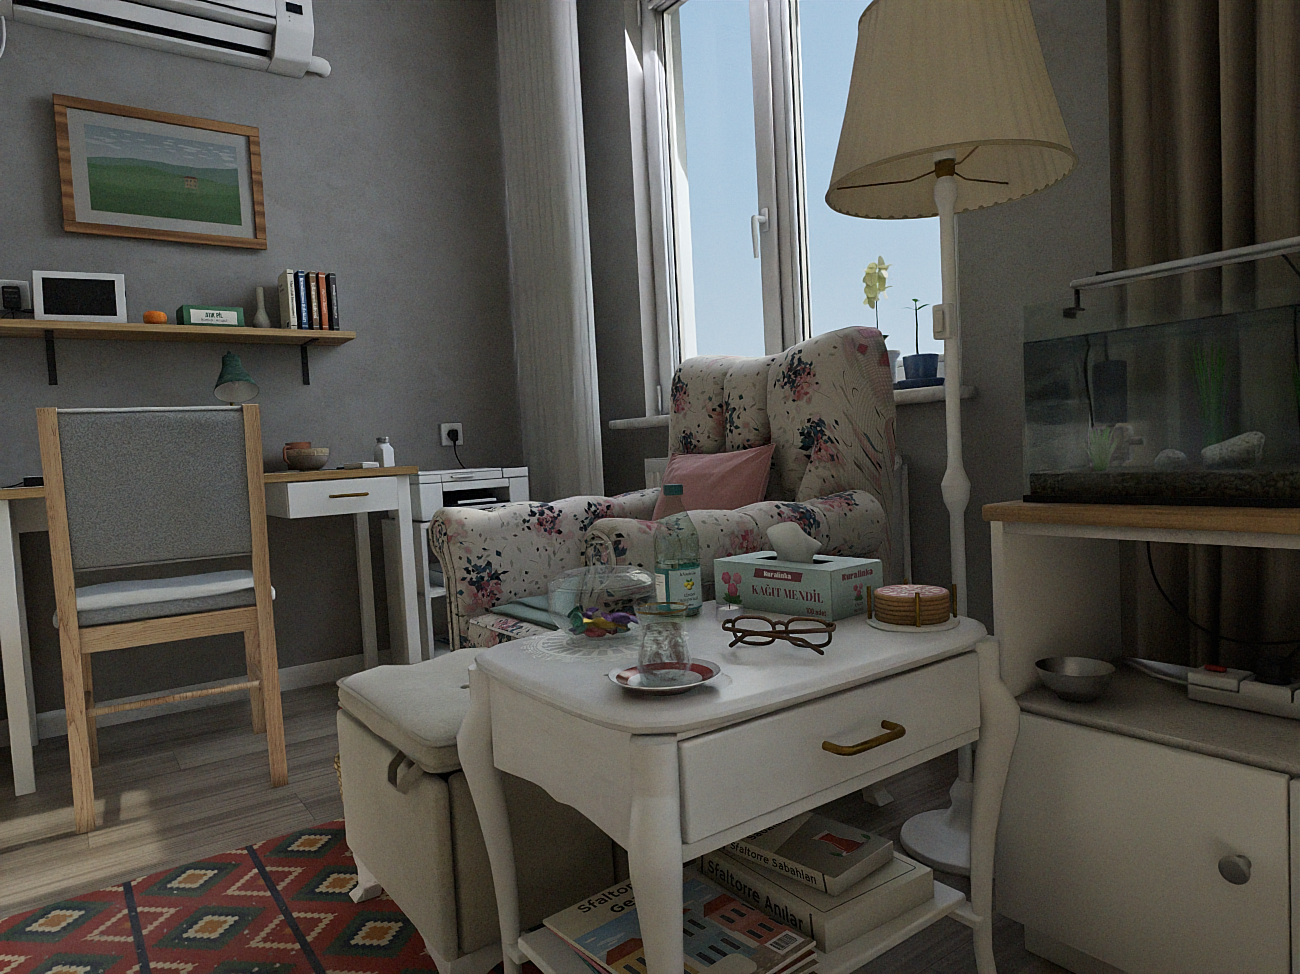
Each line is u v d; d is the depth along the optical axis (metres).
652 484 2.811
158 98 2.652
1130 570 1.443
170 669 2.692
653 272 3.046
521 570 1.875
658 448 2.989
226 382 2.537
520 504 1.947
